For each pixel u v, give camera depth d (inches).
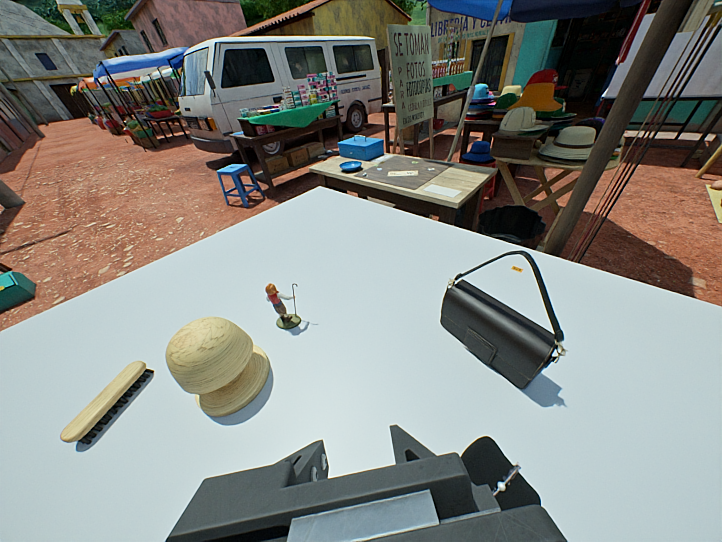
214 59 140.67
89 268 90.67
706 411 16.47
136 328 27.33
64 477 17.01
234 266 34.89
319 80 122.00
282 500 2.75
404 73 89.05
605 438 15.86
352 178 50.64
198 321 17.85
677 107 144.52
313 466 3.99
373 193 51.49
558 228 30.39
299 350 23.14
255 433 18.01
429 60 97.60
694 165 109.85
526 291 26.14
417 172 49.06
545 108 57.23
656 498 13.60
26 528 15.12
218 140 157.92
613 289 25.25
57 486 16.64
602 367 19.32
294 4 555.16
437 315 24.79
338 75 201.00
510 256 30.87
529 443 16.03
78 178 202.33
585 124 56.91
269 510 2.66
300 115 118.66
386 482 2.73
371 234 38.12
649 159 119.98
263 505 2.73
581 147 51.88
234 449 17.35
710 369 18.47
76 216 133.59
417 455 4.04
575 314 23.35
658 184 99.25
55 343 26.73
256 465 16.50
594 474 14.59
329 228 40.86
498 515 2.25
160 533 14.39
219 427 18.56
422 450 4.12
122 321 28.40
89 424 18.36
